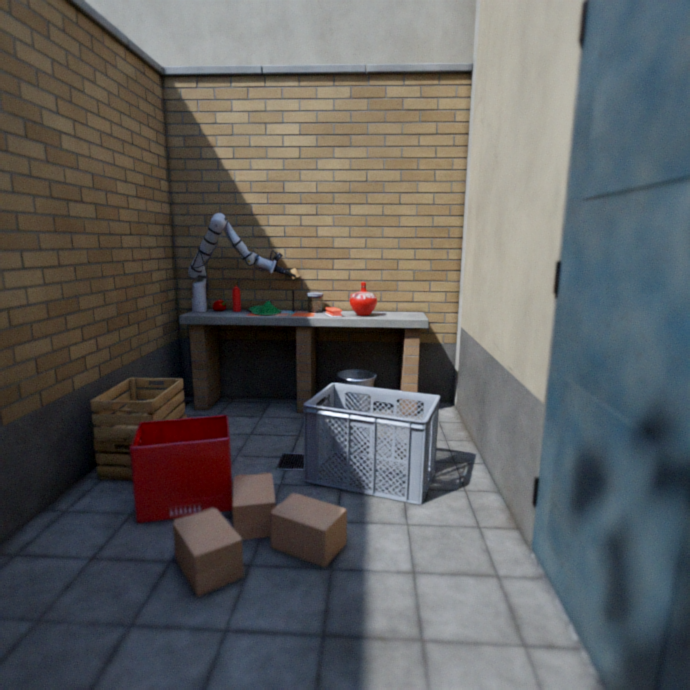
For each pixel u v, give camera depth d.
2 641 1.410
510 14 2.236
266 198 3.313
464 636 1.440
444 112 3.134
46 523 1.999
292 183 3.283
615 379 1.237
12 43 1.867
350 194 3.276
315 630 1.458
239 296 3.345
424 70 3.065
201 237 3.397
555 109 1.663
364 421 2.186
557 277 1.614
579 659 1.364
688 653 0.940
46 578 1.675
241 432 2.966
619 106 1.237
